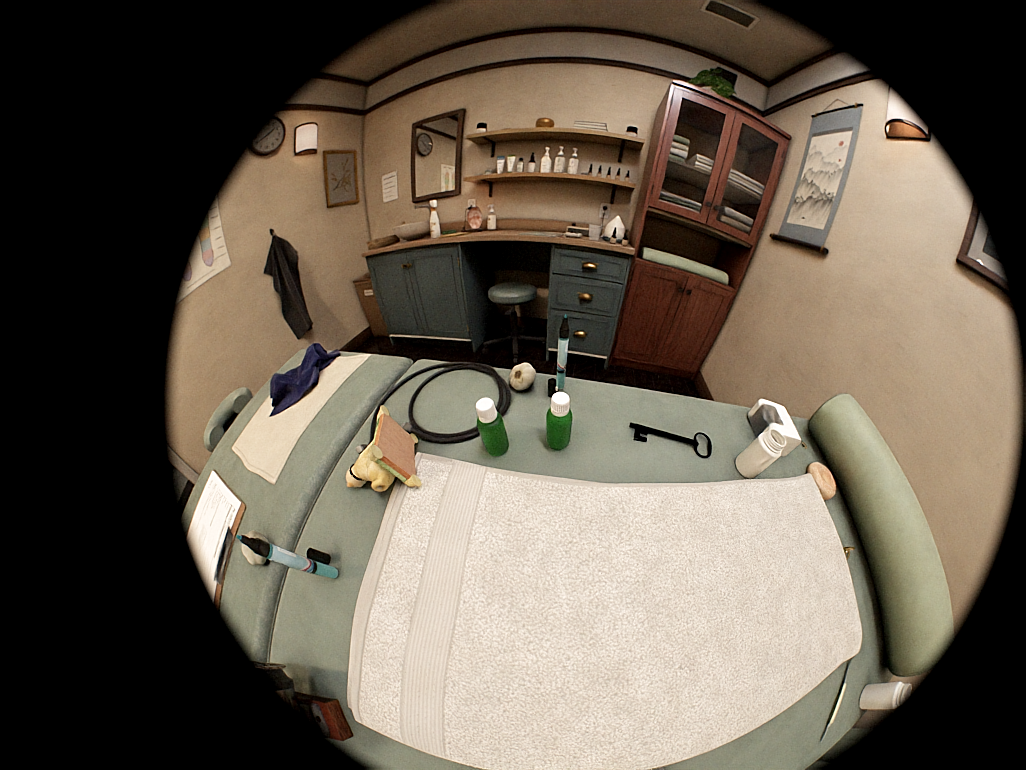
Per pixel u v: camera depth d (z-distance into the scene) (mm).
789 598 150
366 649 60
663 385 1652
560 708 78
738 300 1214
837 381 542
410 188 954
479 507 204
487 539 184
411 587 126
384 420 198
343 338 1236
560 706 80
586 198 1192
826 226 471
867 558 171
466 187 1061
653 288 1267
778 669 87
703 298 1274
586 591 165
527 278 1640
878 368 366
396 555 141
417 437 265
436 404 313
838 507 266
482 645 110
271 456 135
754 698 67
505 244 1403
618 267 1140
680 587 173
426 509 186
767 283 932
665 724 65
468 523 190
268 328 462
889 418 320
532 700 80
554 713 73
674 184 1051
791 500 255
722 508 242
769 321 939
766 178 709
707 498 250
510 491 223
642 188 1015
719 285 1196
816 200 469
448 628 112
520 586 158
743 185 762
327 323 1017
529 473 266
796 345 760
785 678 74
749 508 244
